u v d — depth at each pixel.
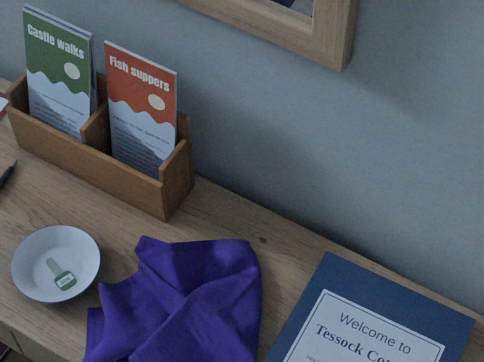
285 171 1.109
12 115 1.144
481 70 0.806
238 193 1.215
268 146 1.088
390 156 0.973
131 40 1.075
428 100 0.873
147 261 1.086
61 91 1.112
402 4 0.798
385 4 0.809
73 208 1.155
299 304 1.041
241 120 1.077
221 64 1.013
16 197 1.165
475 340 1.050
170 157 1.066
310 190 1.111
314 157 1.052
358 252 1.161
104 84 1.088
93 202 1.160
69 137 1.114
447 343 1.013
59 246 1.113
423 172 0.962
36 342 1.054
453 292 1.110
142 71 1.024
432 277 1.110
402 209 1.035
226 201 1.161
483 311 1.106
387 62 0.864
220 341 1.016
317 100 0.968
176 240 1.128
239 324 1.036
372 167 1.005
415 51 0.833
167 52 1.053
